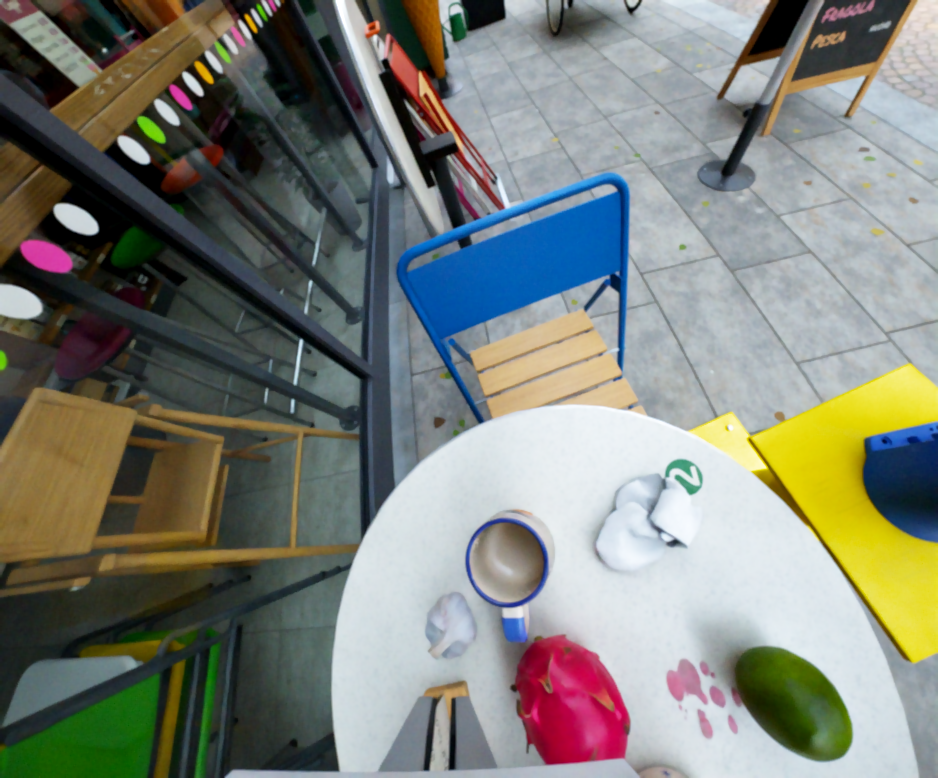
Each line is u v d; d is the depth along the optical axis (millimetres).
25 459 402
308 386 1450
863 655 225
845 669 225
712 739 227
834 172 1293
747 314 1113
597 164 1661
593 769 53
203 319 1928
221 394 1581
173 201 2740
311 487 1226
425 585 328
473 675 284
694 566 281
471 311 536
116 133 524
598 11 2684
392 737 275
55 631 1219
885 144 1297
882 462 368
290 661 969
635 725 242
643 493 304
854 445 402
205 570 1178
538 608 296
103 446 496
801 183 1308
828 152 1350
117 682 421
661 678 252
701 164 1493
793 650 238
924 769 577
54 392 448
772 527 278
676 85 1853
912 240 1077
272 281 1359
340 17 476
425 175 841
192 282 2182
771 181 1350
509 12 3219
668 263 1284
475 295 515
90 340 711
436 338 555
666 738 234
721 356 1073
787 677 192
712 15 2192
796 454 416
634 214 1443
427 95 1098
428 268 461
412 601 324
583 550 309
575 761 182
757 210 1298
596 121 1856
